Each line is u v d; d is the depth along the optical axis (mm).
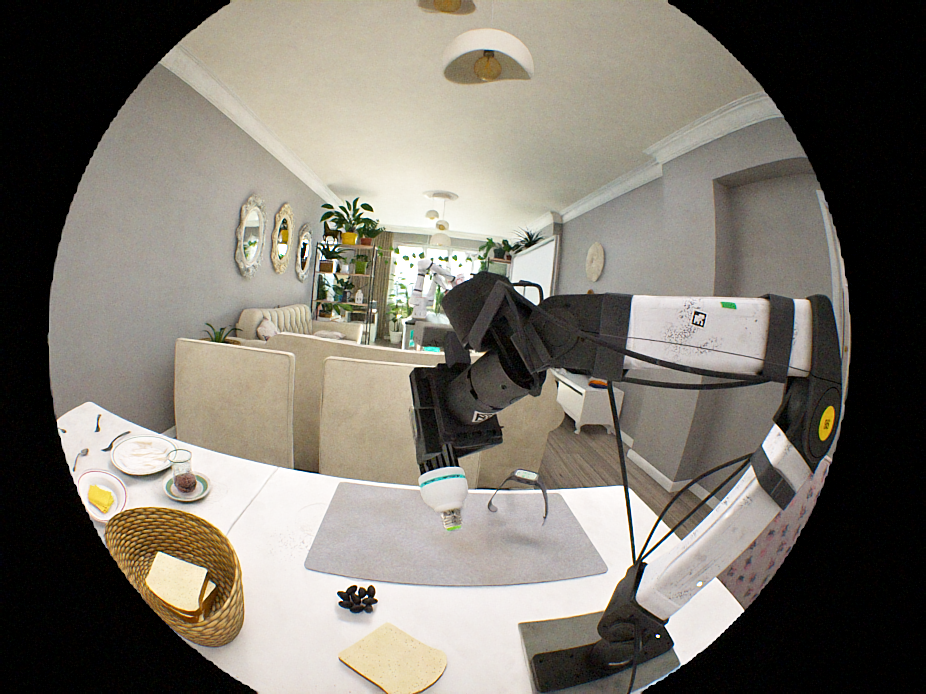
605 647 223
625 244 3232
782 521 357
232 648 189
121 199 1098
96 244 966
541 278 3386
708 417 1899
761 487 157
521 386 291
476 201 5009
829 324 108
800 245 1059
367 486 667
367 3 1052
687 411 1953
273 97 1990
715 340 192
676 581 191
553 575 436
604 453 2662
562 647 277
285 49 1376
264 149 2763
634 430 2808
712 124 1469
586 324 245
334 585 379
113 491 341
